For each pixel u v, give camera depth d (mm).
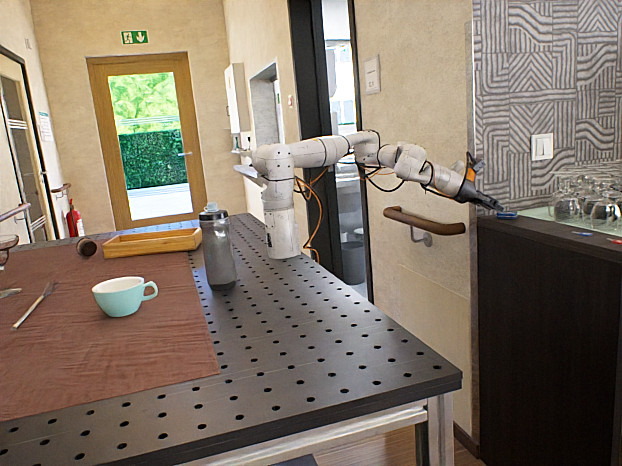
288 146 1470
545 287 1310
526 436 1479
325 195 3430
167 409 679
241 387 720
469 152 1425
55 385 777
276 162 1354
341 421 673
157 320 1021
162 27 5558
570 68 1561
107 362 843
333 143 1515
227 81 5406
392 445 1875
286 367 768
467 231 1623
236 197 6155
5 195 3470
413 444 1869
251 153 5248
